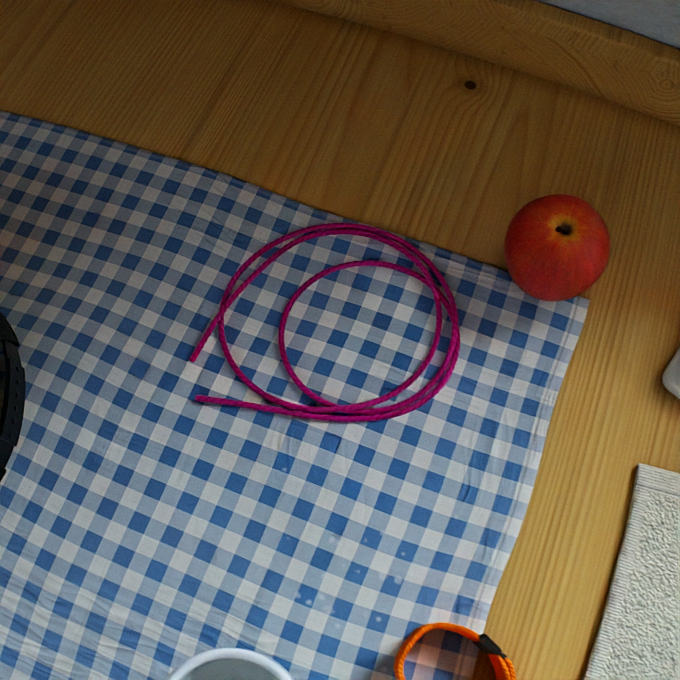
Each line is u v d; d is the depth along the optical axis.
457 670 0.383
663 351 0.460
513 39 0.521
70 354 0.451
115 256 0.479
